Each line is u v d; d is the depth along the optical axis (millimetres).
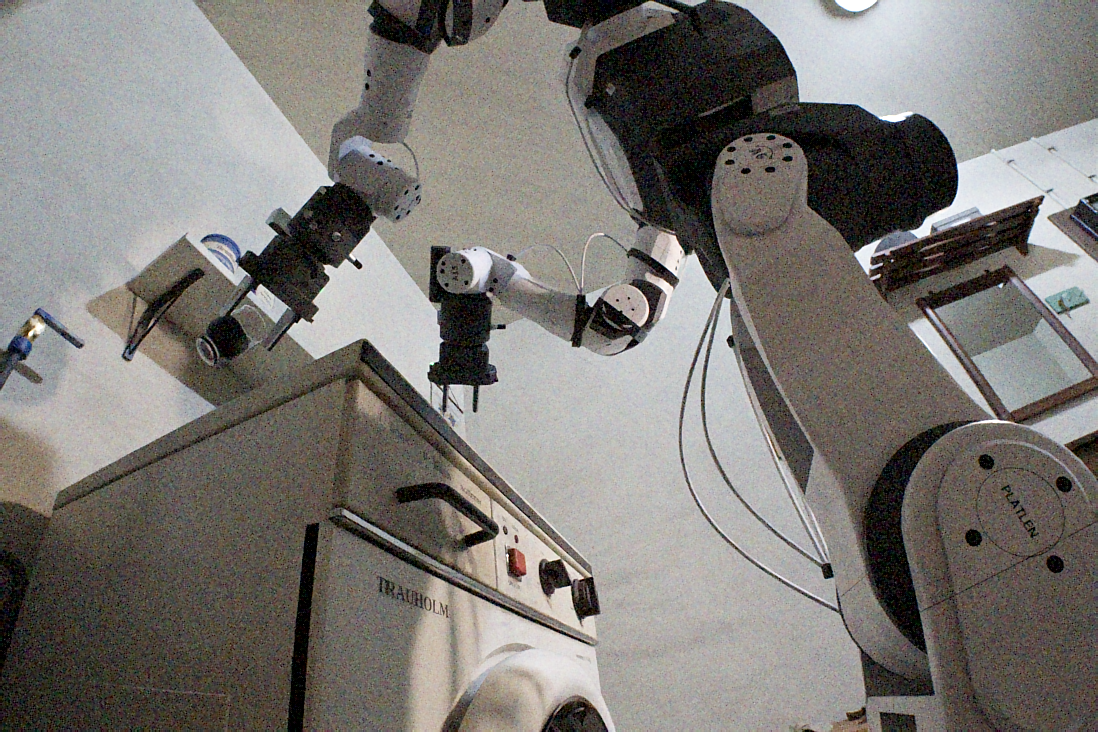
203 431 395
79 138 754
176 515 351
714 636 1301
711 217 416
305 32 1327
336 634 240
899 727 221
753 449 1556
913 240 1373
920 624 180
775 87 449
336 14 1294
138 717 251
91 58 798
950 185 338
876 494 227
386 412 357
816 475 292
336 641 238
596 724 459
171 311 877
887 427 250
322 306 1460
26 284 615
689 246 548
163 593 308
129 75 902
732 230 357
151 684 264
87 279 733
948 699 142
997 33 1175
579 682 429
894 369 264
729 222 357
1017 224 1263
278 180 1417
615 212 1967
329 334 1451
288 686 220
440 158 1747
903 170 343
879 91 1455
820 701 1053
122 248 822
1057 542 138
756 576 1336
